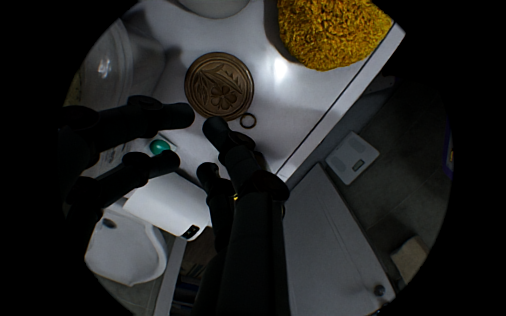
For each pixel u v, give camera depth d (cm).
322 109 28.5
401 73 68.6
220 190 10.6
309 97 27.3
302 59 19.0
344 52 15.4
